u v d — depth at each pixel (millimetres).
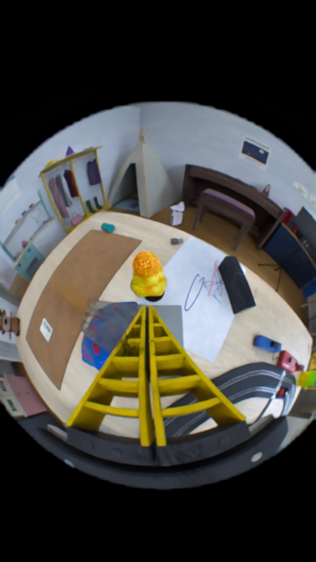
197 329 262
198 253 353
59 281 292
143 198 1118
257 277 336
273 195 596
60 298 269
